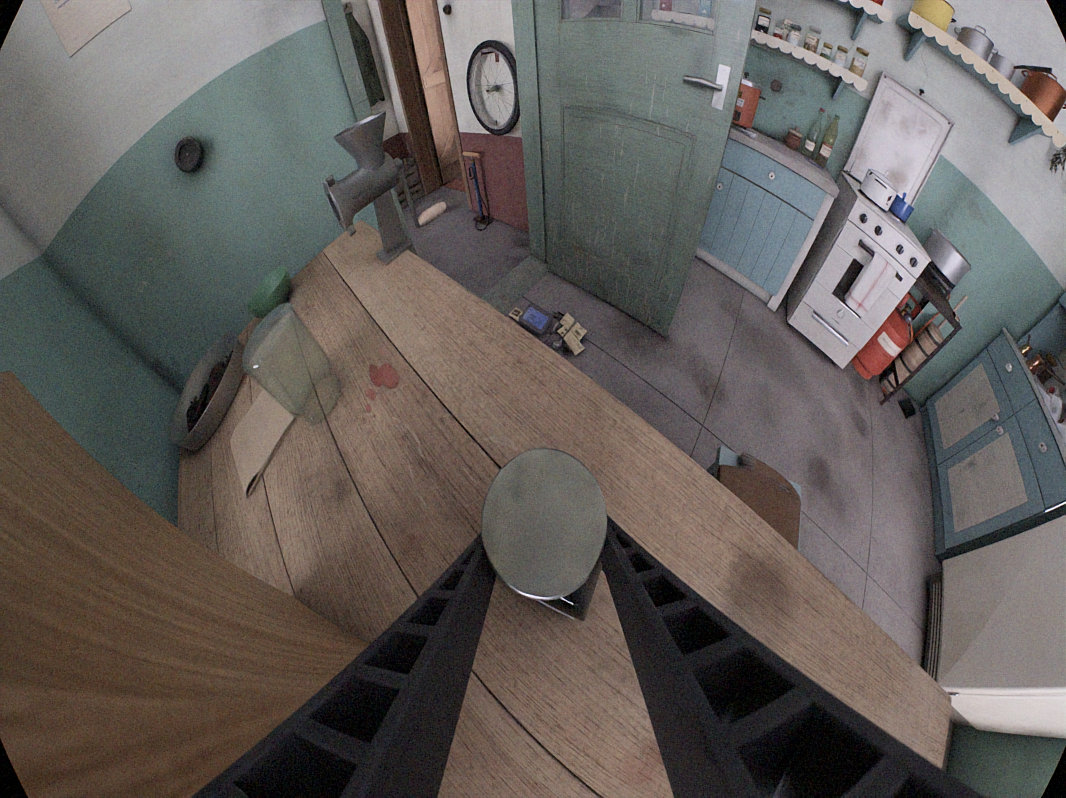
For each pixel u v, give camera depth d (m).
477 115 1.398
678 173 0.816
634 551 0.067
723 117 0.585
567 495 0.081
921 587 0.477
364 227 0.596
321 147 0.497
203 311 0.401
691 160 0.752
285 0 0.226
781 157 0.892
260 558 0.226
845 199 0.779
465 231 2.008
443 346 0.360
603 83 0.761
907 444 0.840
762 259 1.298
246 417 0.325
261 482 0.276
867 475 0.839
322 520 0.253
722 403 1.146
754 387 1.170
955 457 0.519
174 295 0.319
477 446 0.288
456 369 0.339
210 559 0.114
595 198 1.132
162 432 0.290
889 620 0.494
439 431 0.300
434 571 0.229
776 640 0.163
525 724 0.164
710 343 1.319
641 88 0.695
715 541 0.220
